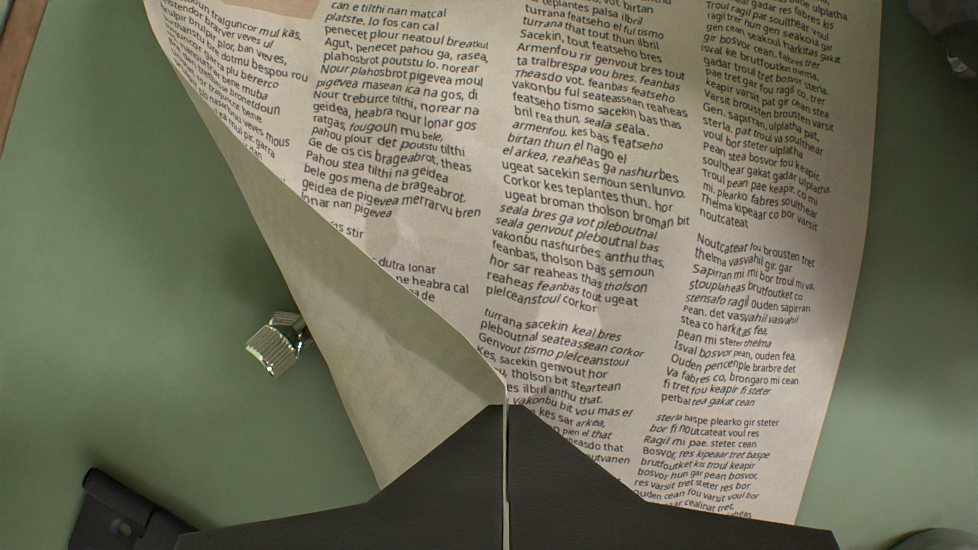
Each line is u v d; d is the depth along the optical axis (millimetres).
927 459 233
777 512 228
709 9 210
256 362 195
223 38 189
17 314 213
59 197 211
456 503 100
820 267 212
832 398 229
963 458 234
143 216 213
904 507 234
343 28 203
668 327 203
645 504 98
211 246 215
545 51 203
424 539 90
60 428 217
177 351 217
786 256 208
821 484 231
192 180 213
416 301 136
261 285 216
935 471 234
